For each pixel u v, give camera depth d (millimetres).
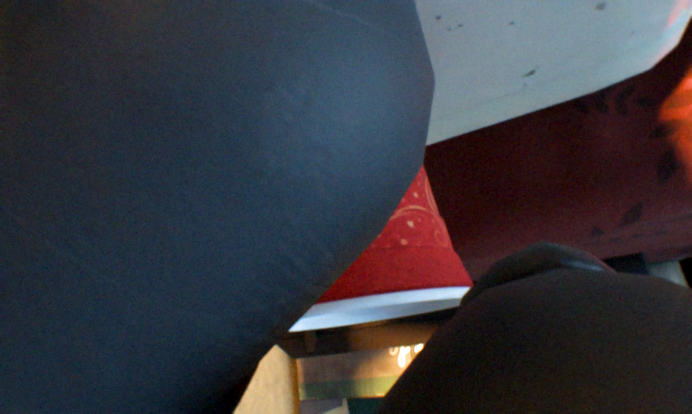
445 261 120
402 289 106
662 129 350
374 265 110
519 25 174
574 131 376
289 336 820
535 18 171
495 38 180
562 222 368
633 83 371
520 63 199
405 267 111
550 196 371
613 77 222
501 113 242
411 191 129
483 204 399
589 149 366
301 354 823
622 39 193
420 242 119
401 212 121
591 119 371
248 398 926
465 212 407
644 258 590
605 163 358
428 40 176
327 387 1014
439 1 156
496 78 209
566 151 376
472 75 204
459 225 406
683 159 336
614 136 361
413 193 129
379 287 107
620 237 451
